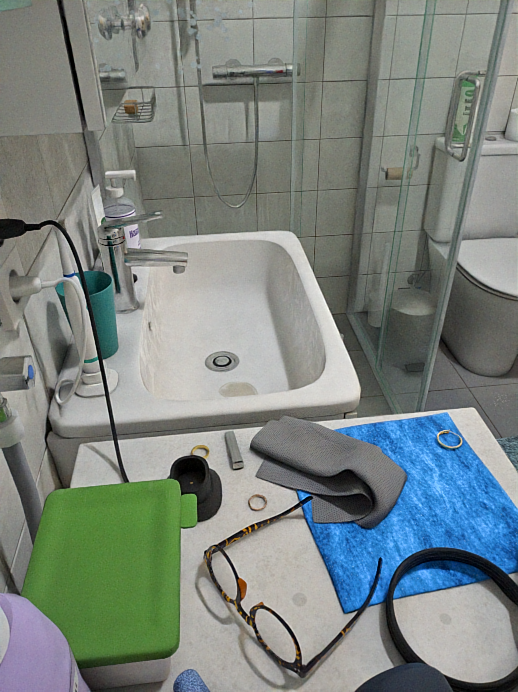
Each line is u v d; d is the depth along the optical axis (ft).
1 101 1.498
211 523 1.789
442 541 1.713
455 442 2.068
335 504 1.831
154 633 1.214
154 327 3.295
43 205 2.542
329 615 1.525
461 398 6.485
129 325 2.876
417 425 2.149
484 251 6.416
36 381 2.251
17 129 1.545
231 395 3.078
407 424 2.155
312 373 2.948
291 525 1.778
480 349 6.619
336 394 2.378
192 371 3.269
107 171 3.321
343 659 1.425
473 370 6.863
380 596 1.561
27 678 0.782
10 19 1.388
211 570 1.615
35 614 0.859
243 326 3.677
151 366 2.976
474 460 1.990
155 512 1.502
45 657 0.845
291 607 1.546
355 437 2.100
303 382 3.060
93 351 2.320
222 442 2.100
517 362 7.063
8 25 1.395
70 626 1.239
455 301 6.752
